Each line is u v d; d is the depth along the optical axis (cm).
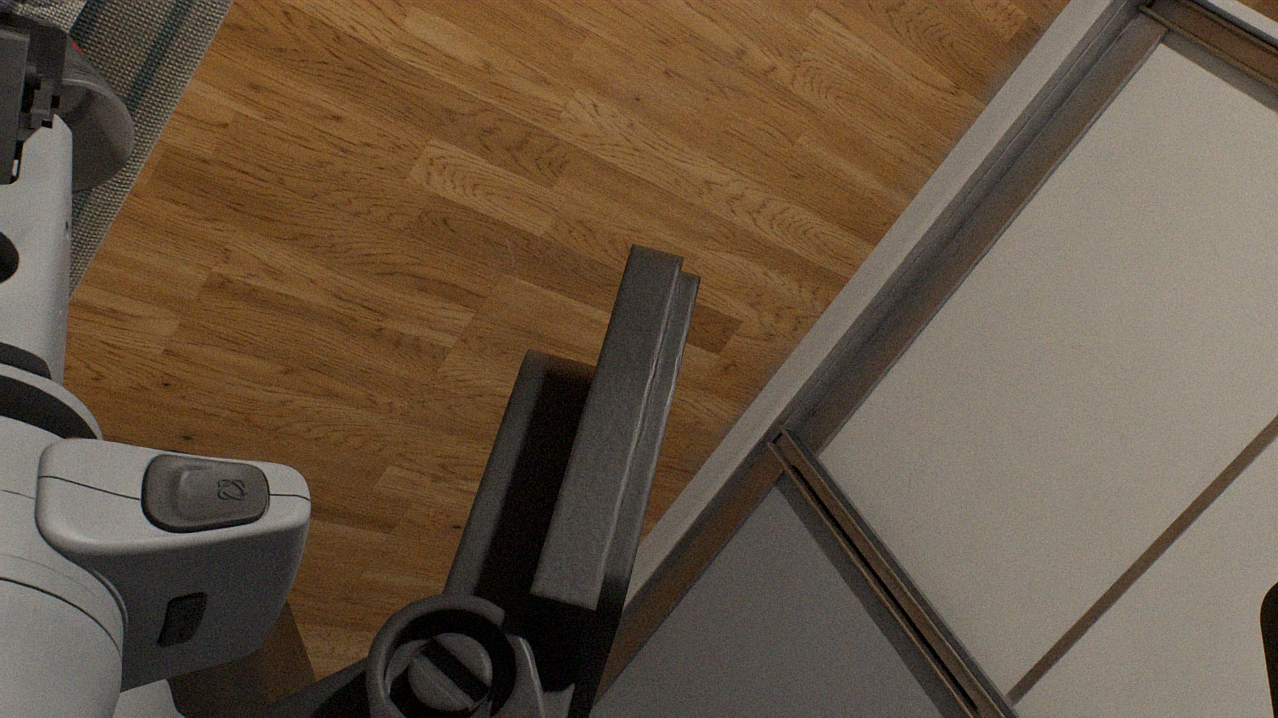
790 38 171.9
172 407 165.5
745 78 172.7
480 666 9.0
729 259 192.3
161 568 30.2
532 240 174.0
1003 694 171.4
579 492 9.8
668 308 11.1
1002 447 181.8
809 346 209.1
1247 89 169.4
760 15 167.5
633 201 177.5
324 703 9.2
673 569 216.2
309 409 175.4
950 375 191.7
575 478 9.8
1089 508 169.6
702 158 178.0
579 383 11.5
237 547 31.3
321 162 153.2
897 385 198.4
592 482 9.8
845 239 200.5
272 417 173.5
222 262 155.7
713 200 183.7
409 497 194.1
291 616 176.9
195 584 31.4
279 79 144.5
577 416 11.2
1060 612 168.6
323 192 155.8
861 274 205.1
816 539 196.7
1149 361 169.1
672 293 11.3
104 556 28.8
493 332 181.1
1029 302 185.0
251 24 139.3
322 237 159.6
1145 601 160.7
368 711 8.8
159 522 30.0
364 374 175.8
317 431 178.4
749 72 172.4
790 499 202.8
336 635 206.1
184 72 49.9
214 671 138.1
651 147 173.0
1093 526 168.5
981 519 181.1
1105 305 176.0
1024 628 171.8
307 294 163.8
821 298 206.5
